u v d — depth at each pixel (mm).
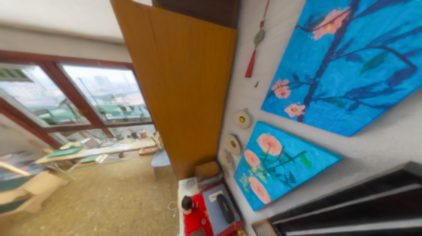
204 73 419
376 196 117
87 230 917
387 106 116
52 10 556
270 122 297
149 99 411
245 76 350
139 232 919
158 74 367
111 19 613
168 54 341
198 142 687
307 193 226
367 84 127
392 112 123
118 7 252
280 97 239
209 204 586
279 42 241
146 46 311
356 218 139
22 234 876
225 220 506
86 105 1226
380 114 122
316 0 158
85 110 1235
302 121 203
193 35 332
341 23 138
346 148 162
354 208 138
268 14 258
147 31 293
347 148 161
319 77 168
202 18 330
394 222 113
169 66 363
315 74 173
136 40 297
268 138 280
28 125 1157
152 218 1018
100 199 1161
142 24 281
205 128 625
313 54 171
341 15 137
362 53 127
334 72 151
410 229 107
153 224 975
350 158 159
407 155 117
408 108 114
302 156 203
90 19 623
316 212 181
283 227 267
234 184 609
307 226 206
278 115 252
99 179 1395
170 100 442
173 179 1444
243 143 452
